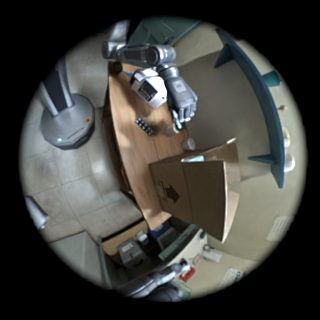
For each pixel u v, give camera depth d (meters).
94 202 0.760
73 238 0.428
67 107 0.459
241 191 0.430
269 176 0.282
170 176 0.296
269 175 0.282
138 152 0.371
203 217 0.207
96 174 0.829
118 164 0.867
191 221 0.263
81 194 0.685
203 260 0.576
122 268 0.579
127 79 0.358
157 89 0.330
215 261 0.461
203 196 0.195
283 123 0.175
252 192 0.371
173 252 0.455
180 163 0.249
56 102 0.315
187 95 0.228
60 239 0.355
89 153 0.801
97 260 0.381
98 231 0.696
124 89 0.347
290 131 0.152
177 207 0.304
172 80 0.209
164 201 0.364
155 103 0.405
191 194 0.238
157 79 0.316
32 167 0.326
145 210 0.354
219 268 0.397
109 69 0.289
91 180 0.784
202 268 0.477
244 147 0.379
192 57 0.381
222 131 0.456
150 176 0.394
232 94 0.335
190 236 0.571
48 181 0.454
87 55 0.615
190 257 0.491
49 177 0.469
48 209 0.384
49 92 0.202
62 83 0.243
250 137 0.340
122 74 0.339
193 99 0.239
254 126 0.307
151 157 0.409
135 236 0.819
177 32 0.251
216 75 0.347
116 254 0.612
